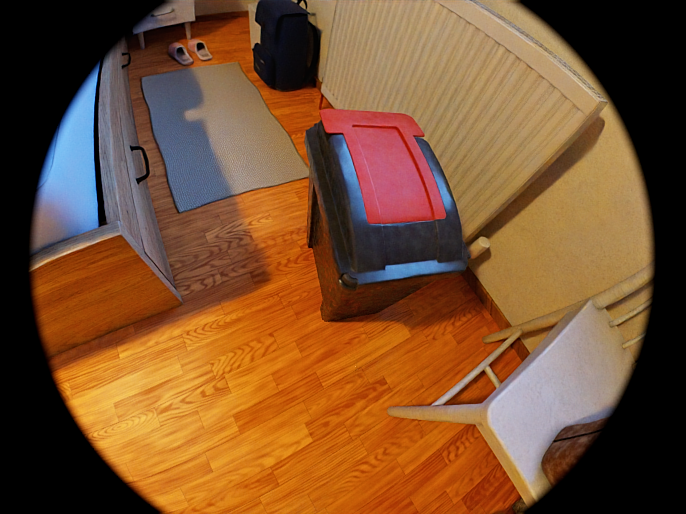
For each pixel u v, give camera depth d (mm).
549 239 728
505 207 755
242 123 1222
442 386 842
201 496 582
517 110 571
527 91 532
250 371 755
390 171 526
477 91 630
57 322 539
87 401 614
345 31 947
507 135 611
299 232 1007
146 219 716
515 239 824
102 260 481
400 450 730
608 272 609
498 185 681
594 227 610
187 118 1173
